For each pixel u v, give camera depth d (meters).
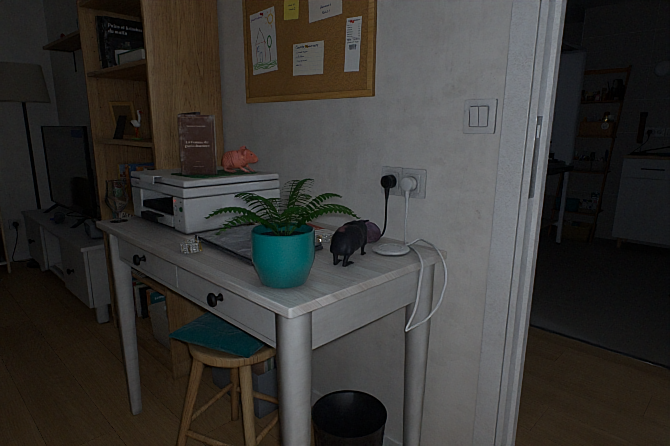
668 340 2.277
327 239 1.246
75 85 3.145
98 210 3.219
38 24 3.384
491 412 1.154
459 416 1.243
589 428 1.599
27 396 1.760
